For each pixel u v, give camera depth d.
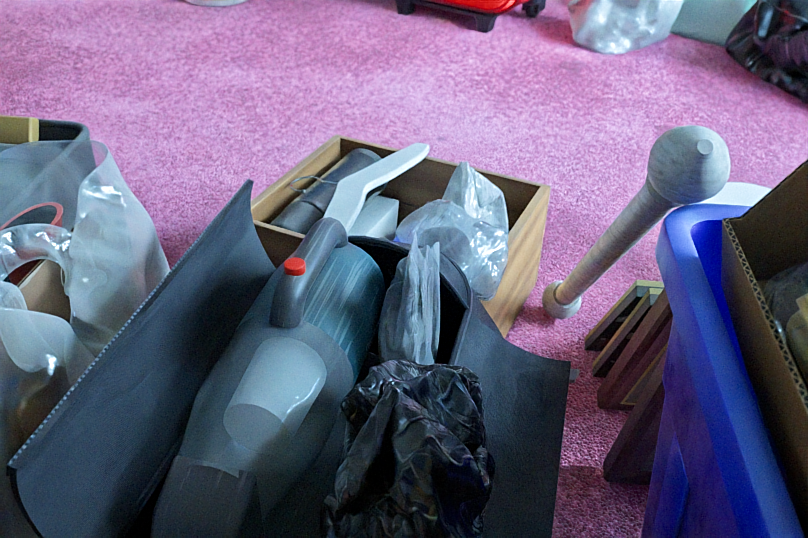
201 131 1.517
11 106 1.594
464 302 0.715
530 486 0.606
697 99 1.707
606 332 0.913
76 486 0.494
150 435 0.561
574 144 1.512
